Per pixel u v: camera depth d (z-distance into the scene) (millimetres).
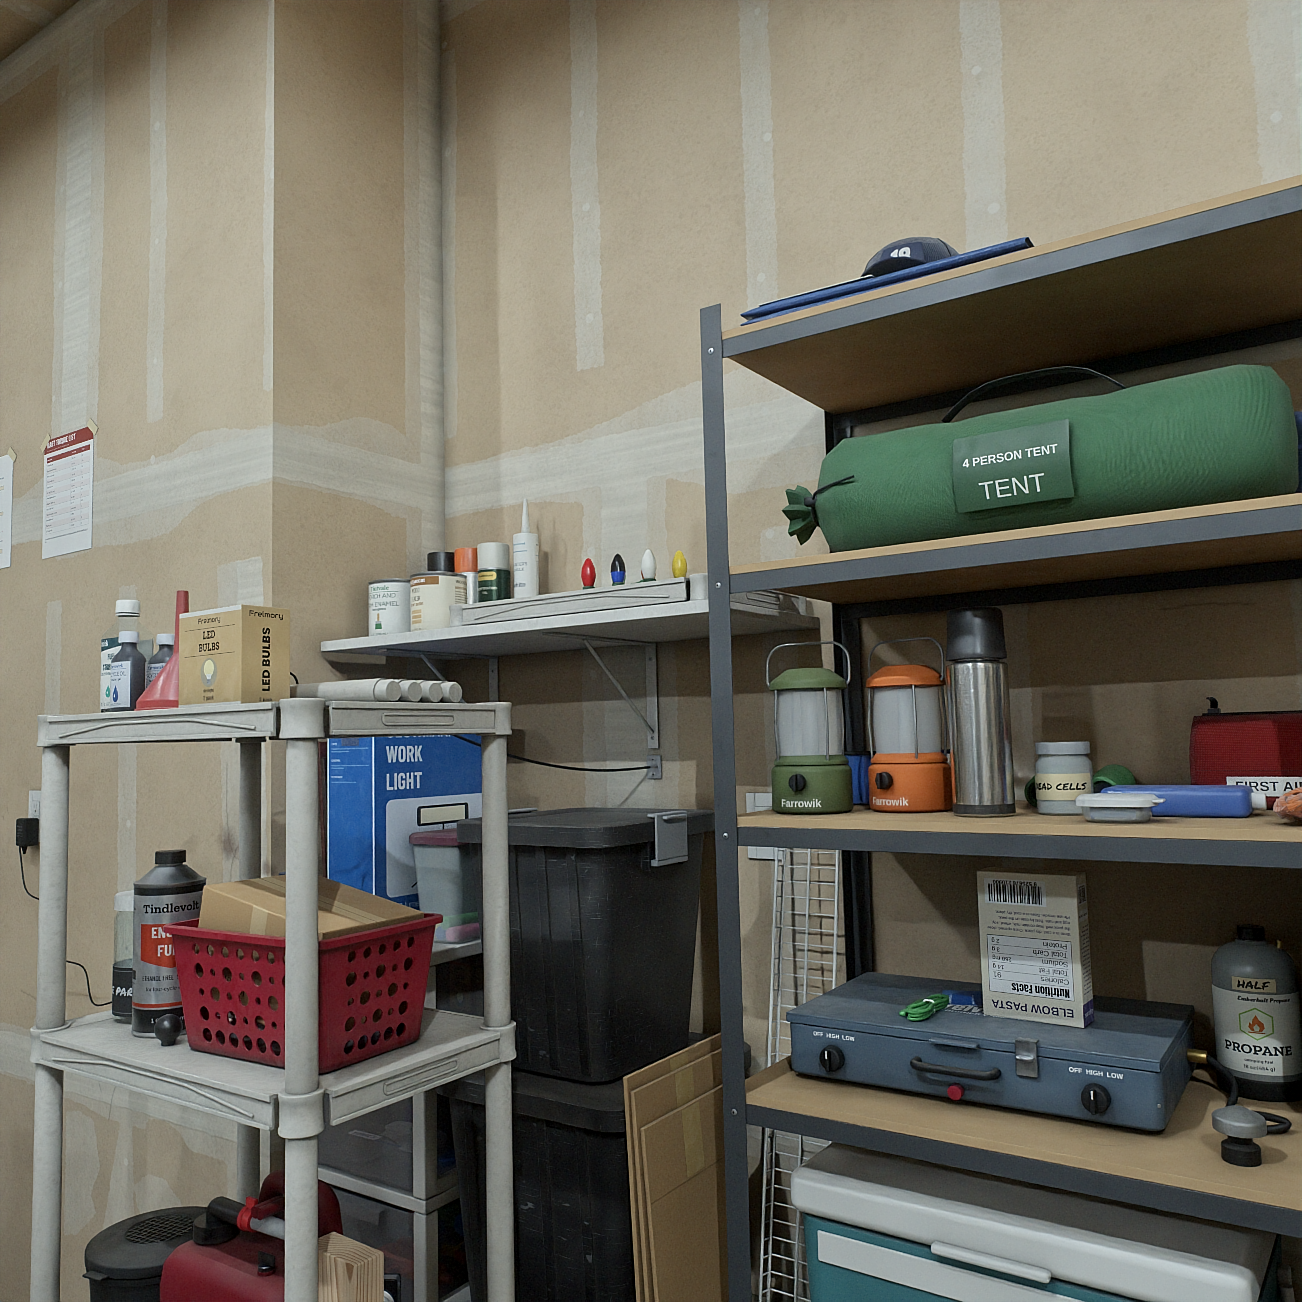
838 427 1860
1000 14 1745
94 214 2465
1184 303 1413
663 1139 1544
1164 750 1549
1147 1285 1178
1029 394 1686
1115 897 1576
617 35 2198
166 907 1339
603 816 1909
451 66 2472
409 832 1960
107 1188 2222
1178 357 1559
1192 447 1189
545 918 1696
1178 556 1411
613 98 2195
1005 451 1293
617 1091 1646
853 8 1896
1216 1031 1402
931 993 1568
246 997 1220
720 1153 1656
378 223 2301
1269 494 1183
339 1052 1170
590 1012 1661
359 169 2267
